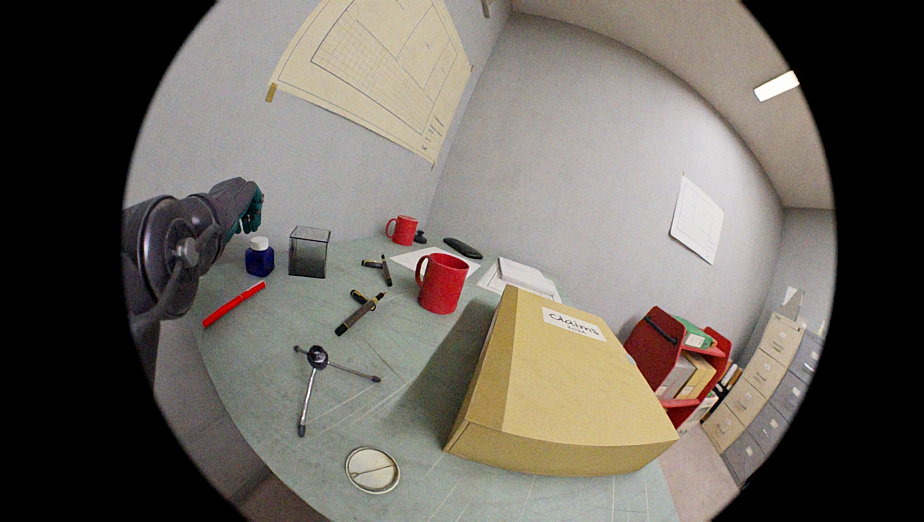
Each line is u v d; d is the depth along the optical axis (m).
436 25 0.413
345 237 0.543
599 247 0.962
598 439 0.094
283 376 0.110
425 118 0.688
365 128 0.445
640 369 0.713
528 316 0.304
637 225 0.901
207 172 0.097
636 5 0.311
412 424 0.139
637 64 0.706
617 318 0.985
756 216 0.570
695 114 0.656
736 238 0.688
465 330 0.338
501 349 0.202
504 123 0.965
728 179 0.654
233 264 0.178
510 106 0.943
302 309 0.211
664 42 0.444
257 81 0.113
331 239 0.485
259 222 0.162
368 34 0.254
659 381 0.545
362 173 0.517
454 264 0.417
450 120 0.890
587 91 0.840
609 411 0.126
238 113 0.113
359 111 0.390
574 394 0.150
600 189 0.921
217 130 0.087
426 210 1.070
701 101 0.605
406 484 0.075
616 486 0.071
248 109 0.128
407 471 0.088
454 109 0.872
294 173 0.297
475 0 0.455
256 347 0.112
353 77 0.309
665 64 0.613
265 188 0.237
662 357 0.606
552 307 0.374
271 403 0.076
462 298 0.458
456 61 0.655
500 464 0.109
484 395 0.133
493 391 0.139
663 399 0.581
